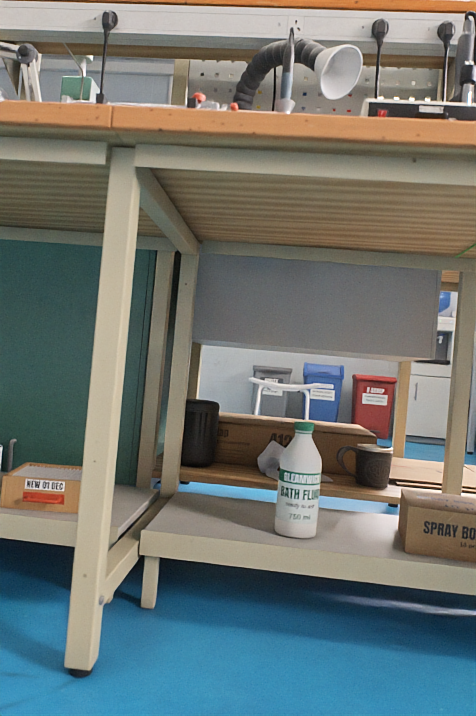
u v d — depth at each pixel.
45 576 1.134
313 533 1.073
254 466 1.628
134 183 0.801
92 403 0.797
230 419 1.702
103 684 0.782
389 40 1.140
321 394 4.280
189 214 1.147
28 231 1.405
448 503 1.091
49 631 0.915
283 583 1.208
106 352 0.797
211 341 1.693
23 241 1.536
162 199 0.977
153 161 0.780
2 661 0.816
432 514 1.029
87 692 0.760
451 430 1.371
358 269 1.582
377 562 0.981
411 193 0.898
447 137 0.696
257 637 0.957
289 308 1.596
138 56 1.408
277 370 4.300
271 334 1.599
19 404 1.526
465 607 1.165
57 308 1.523
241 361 4.673
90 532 0.793
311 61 1.047
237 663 0.868
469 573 0.967
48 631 0.915
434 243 1.208
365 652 0.938
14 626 0.921
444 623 1.079
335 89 1.060
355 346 1.577
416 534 1.034
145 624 0.968
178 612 1.025
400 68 1.481
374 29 1.136
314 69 1.056
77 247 1.522
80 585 0.792
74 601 0.792
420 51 1.163
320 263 1.591
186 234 1.221
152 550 1.017
